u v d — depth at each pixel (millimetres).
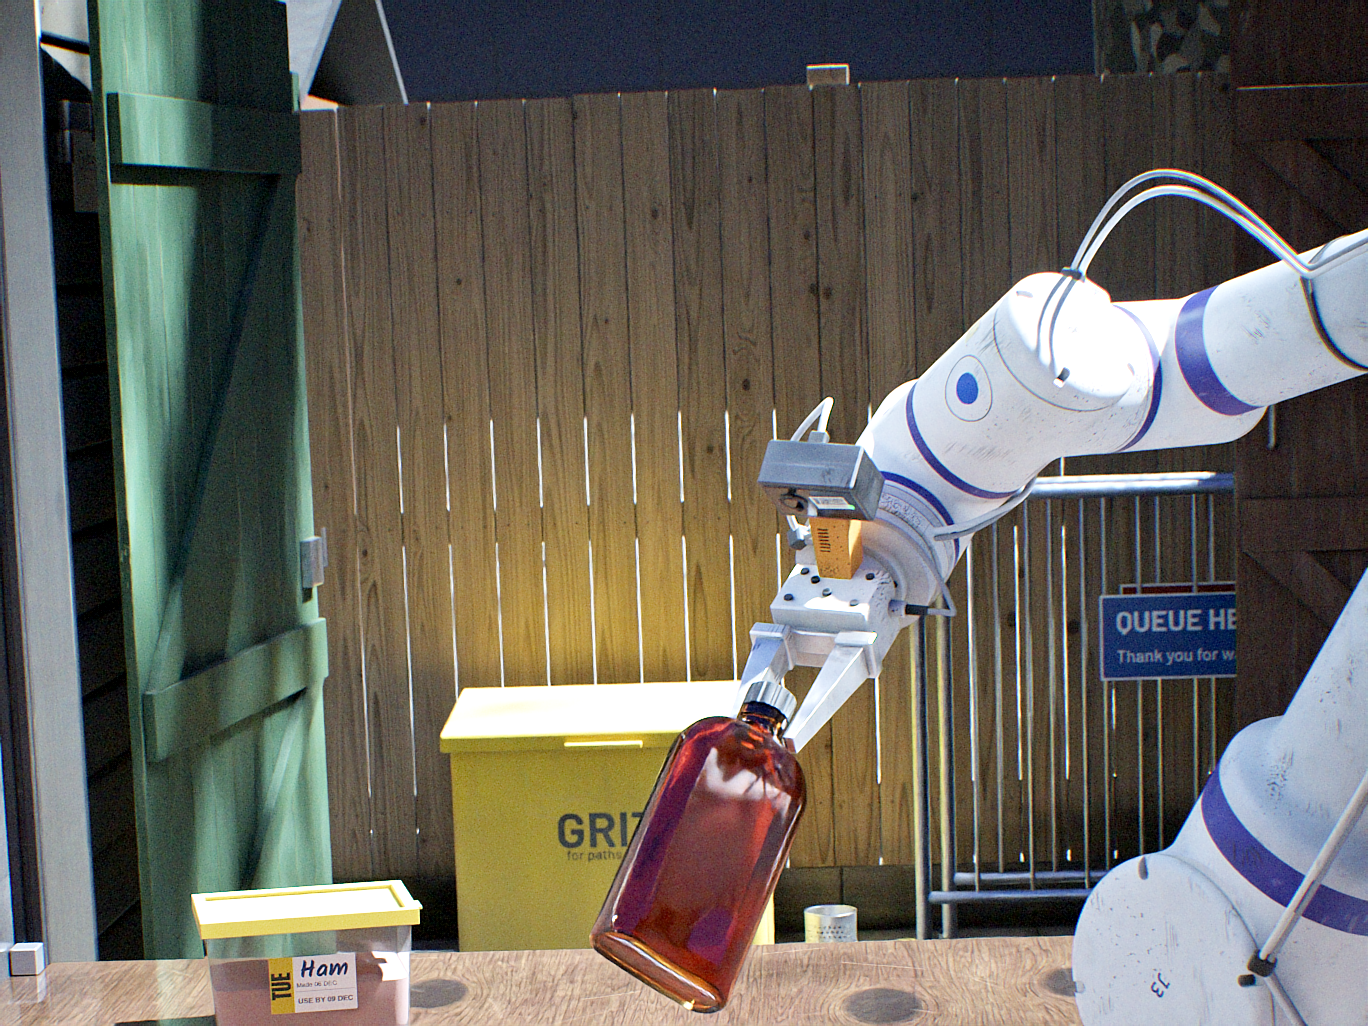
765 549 7407
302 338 5594
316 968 2871
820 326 7315
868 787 7482
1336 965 1955
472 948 7058
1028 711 6976
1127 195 7208
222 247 5140
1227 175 7182
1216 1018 1973
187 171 4964
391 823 7590
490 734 6962
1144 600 6909
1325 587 6258
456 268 7359
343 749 7569
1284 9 6101
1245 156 6155
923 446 2177
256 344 5262
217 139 5051
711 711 7062
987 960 3105
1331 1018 1986
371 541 7481
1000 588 7380
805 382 7337
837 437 7353
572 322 7358
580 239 7325
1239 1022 1958
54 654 4722
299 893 2983
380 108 7313
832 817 7501
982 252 7256
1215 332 2138
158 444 4820
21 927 3235
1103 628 6926
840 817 7499
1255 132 6127
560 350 7371
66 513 4686
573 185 7306
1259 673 6318
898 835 7495
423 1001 3031
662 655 7469
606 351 7363
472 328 7379
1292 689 6316
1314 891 1893
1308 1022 1978
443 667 7517
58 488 4680
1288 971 1957
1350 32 6095
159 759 4755
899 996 2972
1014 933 7444
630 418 7384
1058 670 7398
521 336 7373
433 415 7420
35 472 4679
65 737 4741
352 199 7353
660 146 7275
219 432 5061
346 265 7379
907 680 7433
